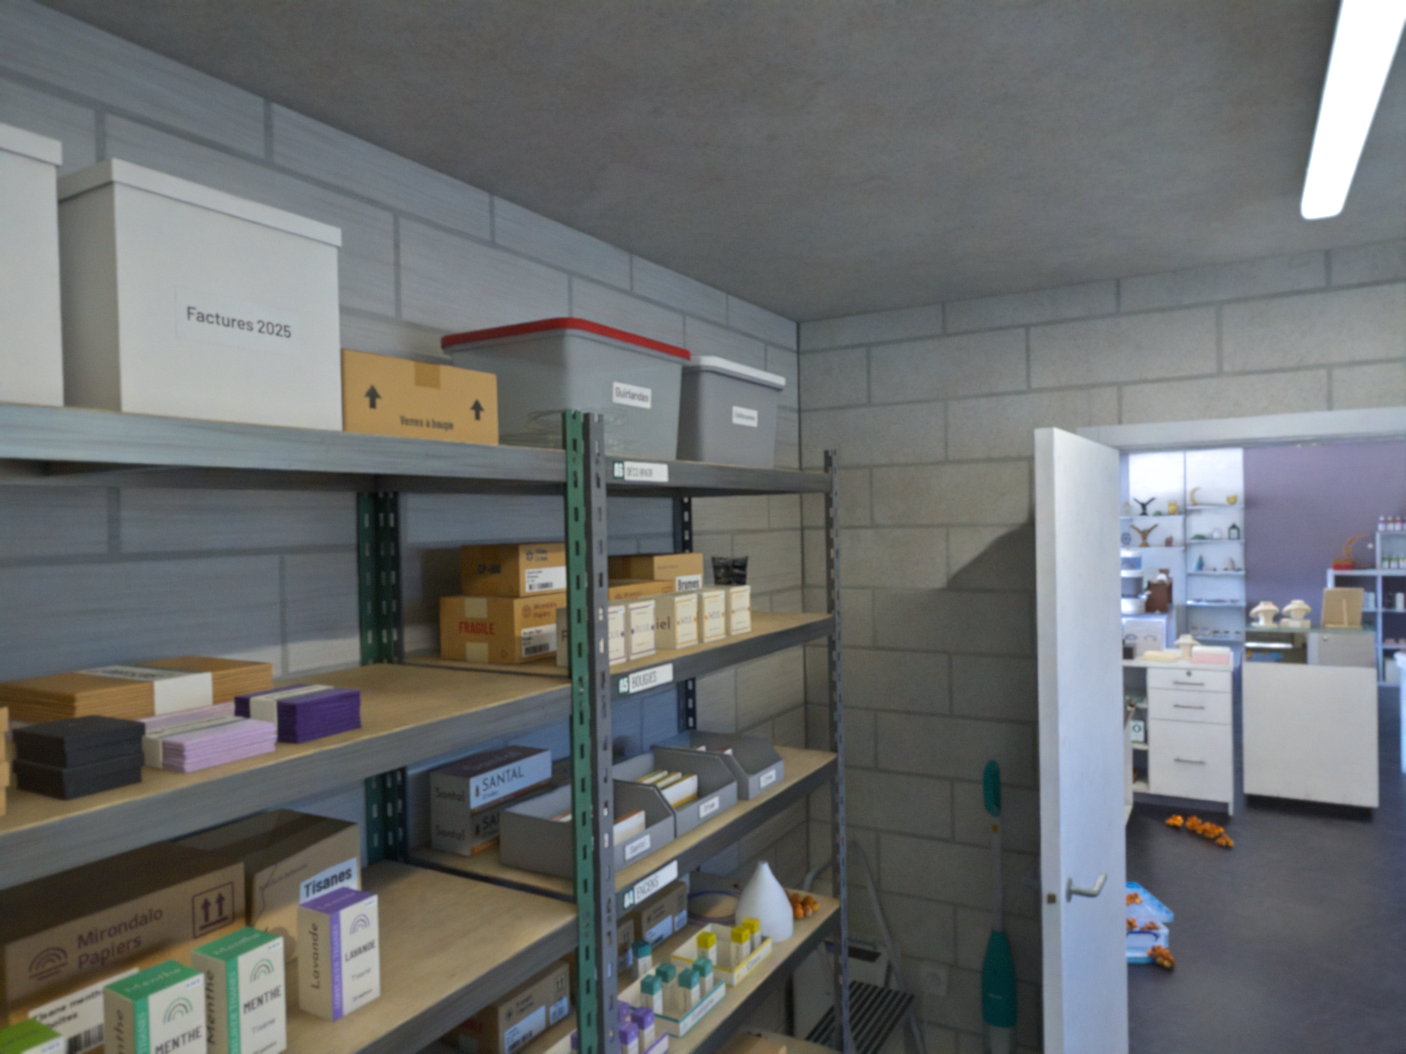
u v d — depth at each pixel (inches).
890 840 120.30
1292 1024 130.22
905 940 119.62
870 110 60.15
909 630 118.27
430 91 56.17
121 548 49.17
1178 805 227.04
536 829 60.37
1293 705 223.99
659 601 67.38
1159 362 103.23
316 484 59.20
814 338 123.78
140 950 41.56
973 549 113.97
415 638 66.61
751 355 113.16
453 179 70.32
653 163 68.21
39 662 45.74
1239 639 400.90
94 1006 39.89
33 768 32.90
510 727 48.95
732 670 108.09
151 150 50.72
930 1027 118.23
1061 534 77.49
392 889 58.13
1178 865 189.57
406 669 60.24
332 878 51.10
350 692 42.26
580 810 53.89
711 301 104.65
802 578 130.63
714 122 61.43
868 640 121.07
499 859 62.94
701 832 67.50
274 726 40.39
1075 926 80.94
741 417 80.20
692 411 75.18
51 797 32.49
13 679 44.76
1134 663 229.10
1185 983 142.18
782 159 68.00
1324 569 393.76
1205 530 415.62
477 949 49.62
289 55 51.55
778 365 119.65
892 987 113.56
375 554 63.30
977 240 89.10
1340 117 57.35
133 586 49.67
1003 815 112.97
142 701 41.78
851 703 122.47
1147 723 248.06
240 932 40.93
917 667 117.92
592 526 55.18
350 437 40.33
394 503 63.52
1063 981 76.41
